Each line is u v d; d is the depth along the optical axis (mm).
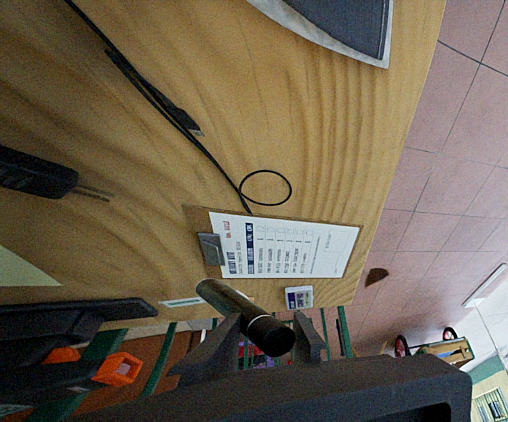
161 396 55
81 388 572
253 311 133
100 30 348
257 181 472
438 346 3250
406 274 2330
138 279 590
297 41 353
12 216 476
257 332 118
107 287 594
